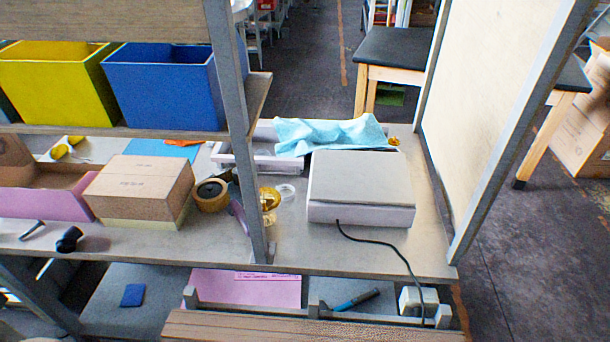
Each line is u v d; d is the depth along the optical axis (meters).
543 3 0.537
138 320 1.373
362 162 0.988
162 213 0.883
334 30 4.506
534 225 1.968
